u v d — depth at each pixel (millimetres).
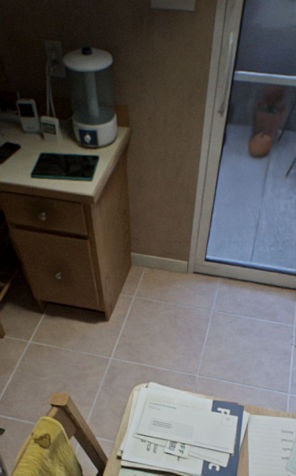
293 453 923
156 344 2051
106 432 1792
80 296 1950
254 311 2165
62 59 1545
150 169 1842
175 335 2081
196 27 1366
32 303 2207
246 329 2099
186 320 2135
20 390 1911
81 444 921
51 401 766
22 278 2310
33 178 1499
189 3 1314
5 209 1602
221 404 980
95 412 1846
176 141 1706
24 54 1566
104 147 1611
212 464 899
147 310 2174
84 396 1891
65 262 1775
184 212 1989
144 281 2291
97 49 1418
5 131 1682
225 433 935
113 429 1799
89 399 1882
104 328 2109
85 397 1888
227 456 907
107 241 1810
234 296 2225
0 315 2162
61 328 2111
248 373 1953
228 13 1324
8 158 1569
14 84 1671
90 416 1835
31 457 700
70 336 2082
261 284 2265
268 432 954
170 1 1321
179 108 1594
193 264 2261
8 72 1637
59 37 1489
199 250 2180
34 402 1876
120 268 2130
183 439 927
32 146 1618
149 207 2014
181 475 900
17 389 1914
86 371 1966
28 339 2074
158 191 1927
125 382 1931
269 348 2033
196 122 1623
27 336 2084
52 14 1435
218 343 2052
